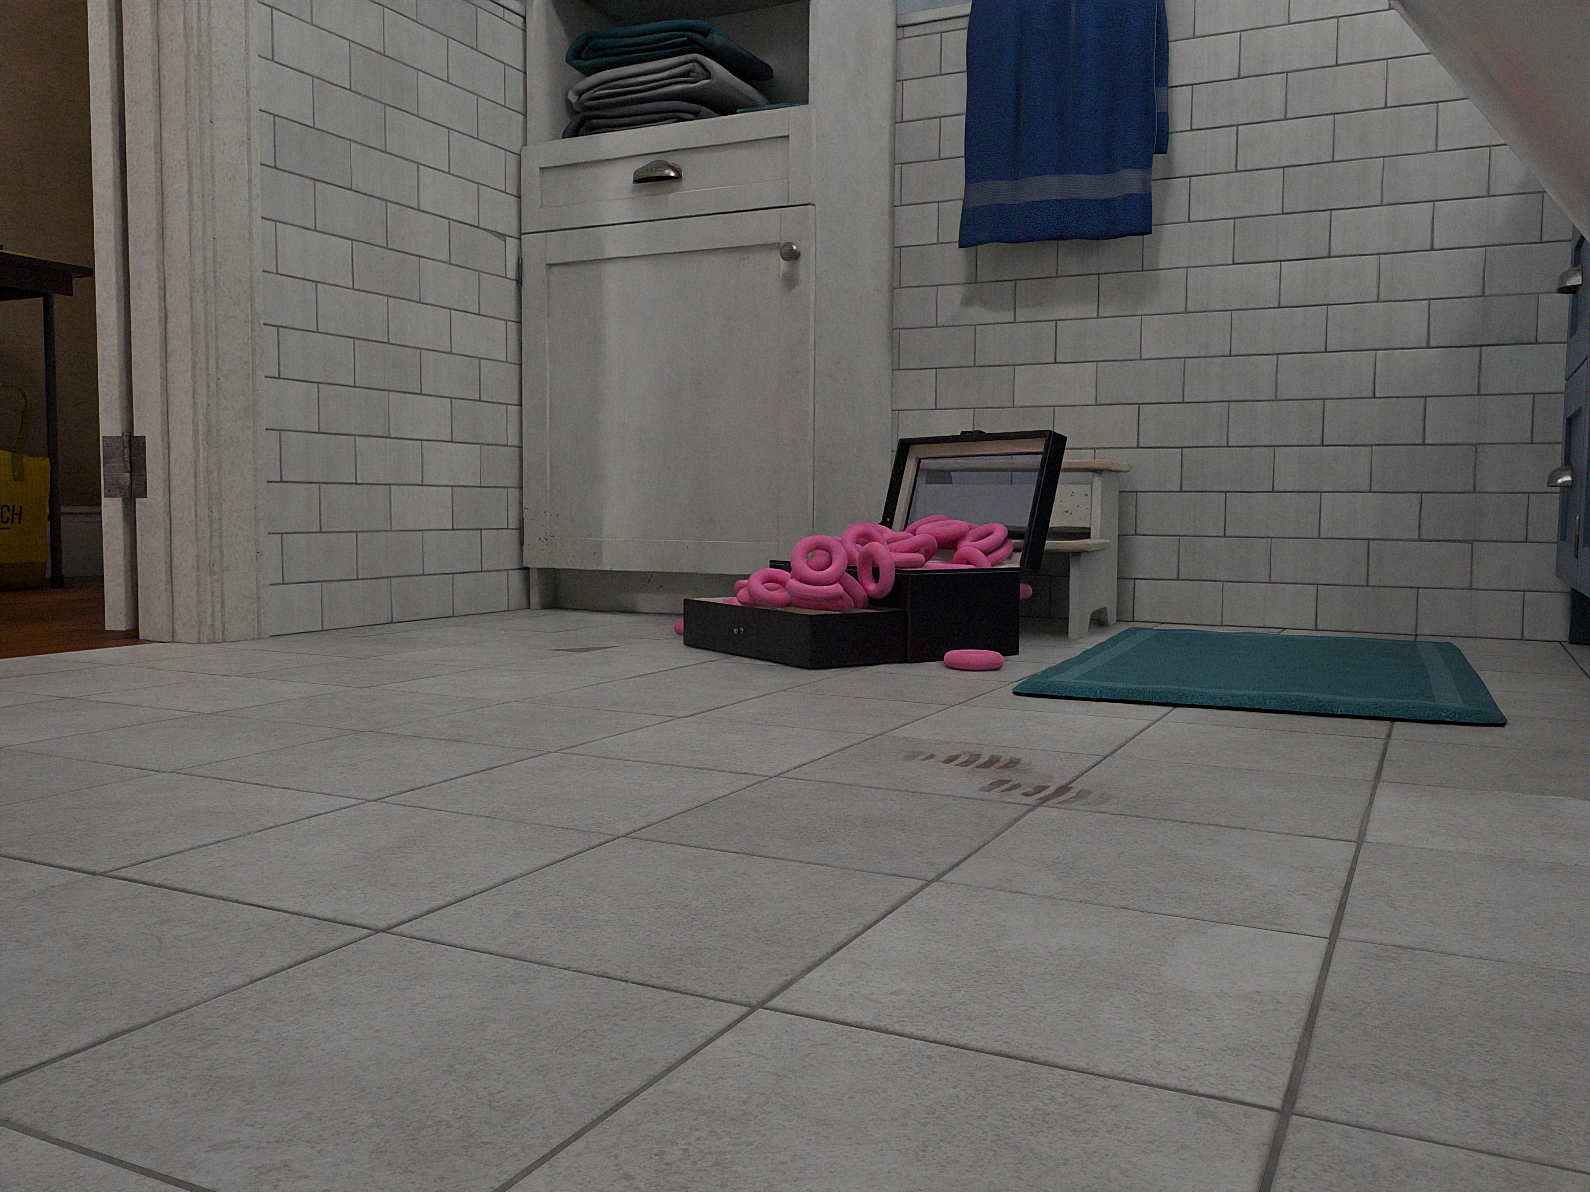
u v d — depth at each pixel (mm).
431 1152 415
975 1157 412
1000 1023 520
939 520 1939
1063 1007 537
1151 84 2196
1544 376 2043
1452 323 2094
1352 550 2179
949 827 837
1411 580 2143
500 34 2387
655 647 1869
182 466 1856
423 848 774
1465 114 2069
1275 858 770
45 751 1065
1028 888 705
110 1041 497
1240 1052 495
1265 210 2208
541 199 2427
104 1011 524
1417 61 2094
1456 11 266
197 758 1042
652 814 867
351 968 575
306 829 817
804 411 2207
